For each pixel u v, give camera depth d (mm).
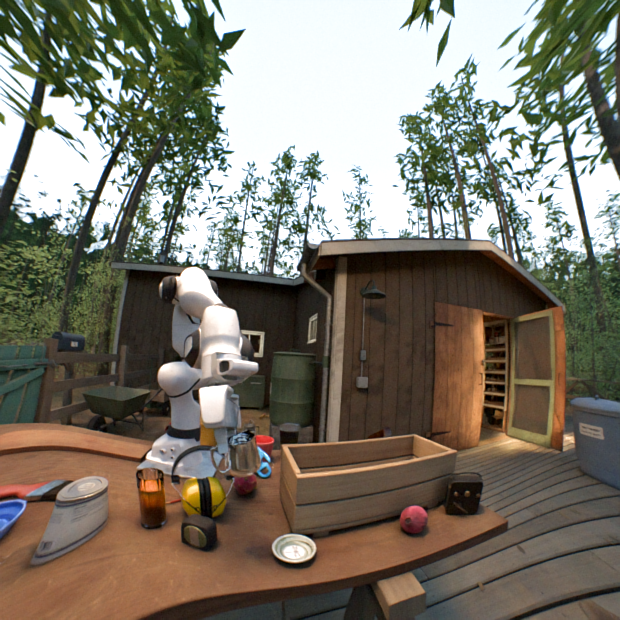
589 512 1315
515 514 1298
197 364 535
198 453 807
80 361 2269
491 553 1011
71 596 285
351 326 2692
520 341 3260
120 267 4698
